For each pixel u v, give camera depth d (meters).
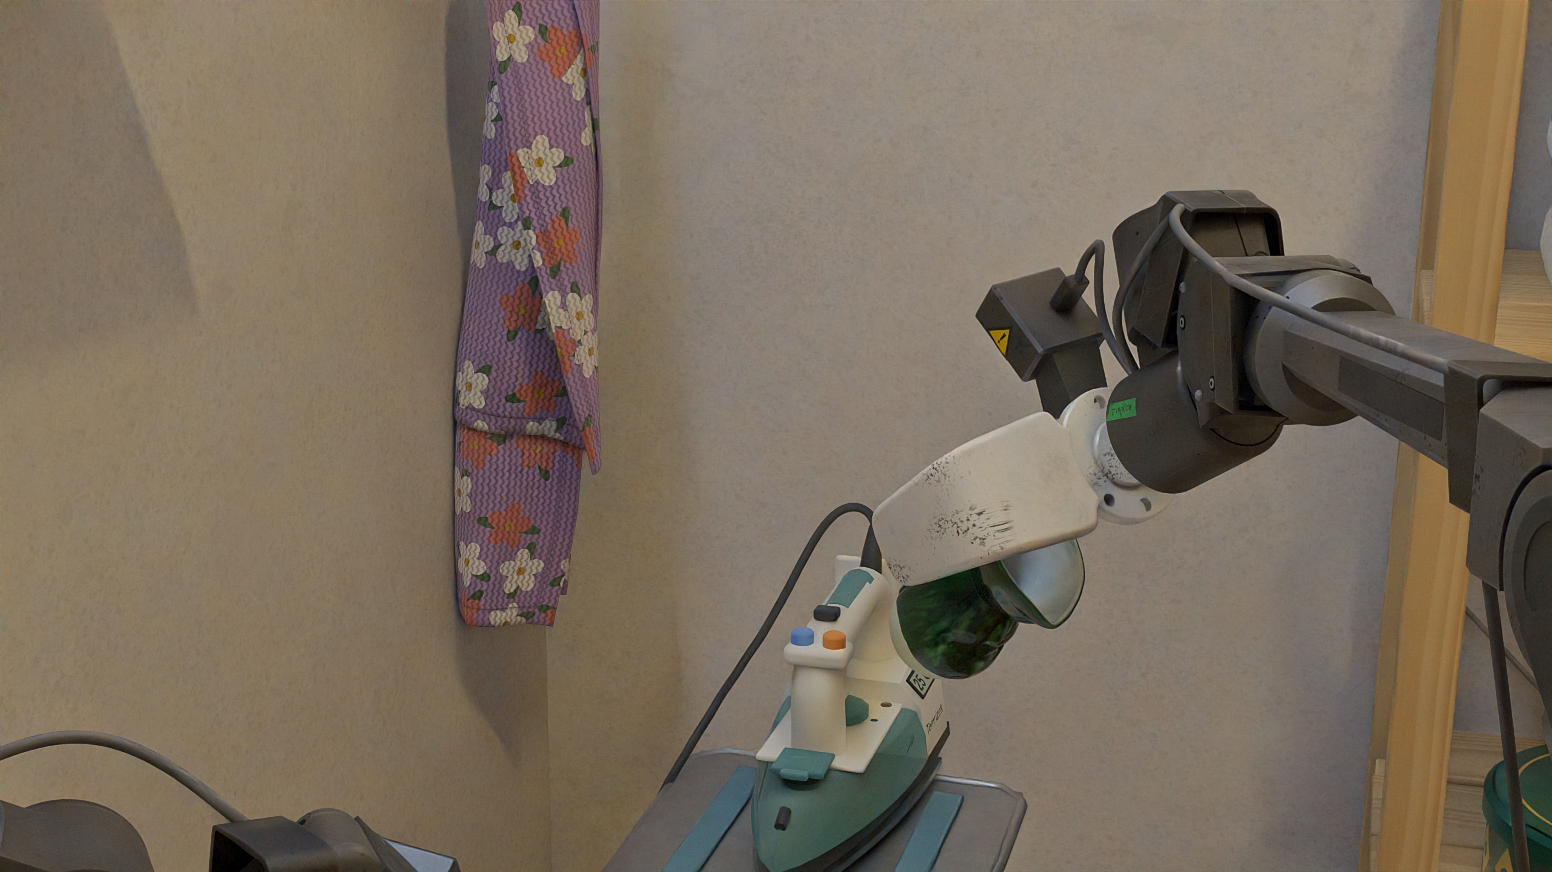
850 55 1.616
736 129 1.658
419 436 1.545
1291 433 1.594
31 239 1.074
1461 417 0.589
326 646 1.430
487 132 1.524
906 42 1.601
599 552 1.794
